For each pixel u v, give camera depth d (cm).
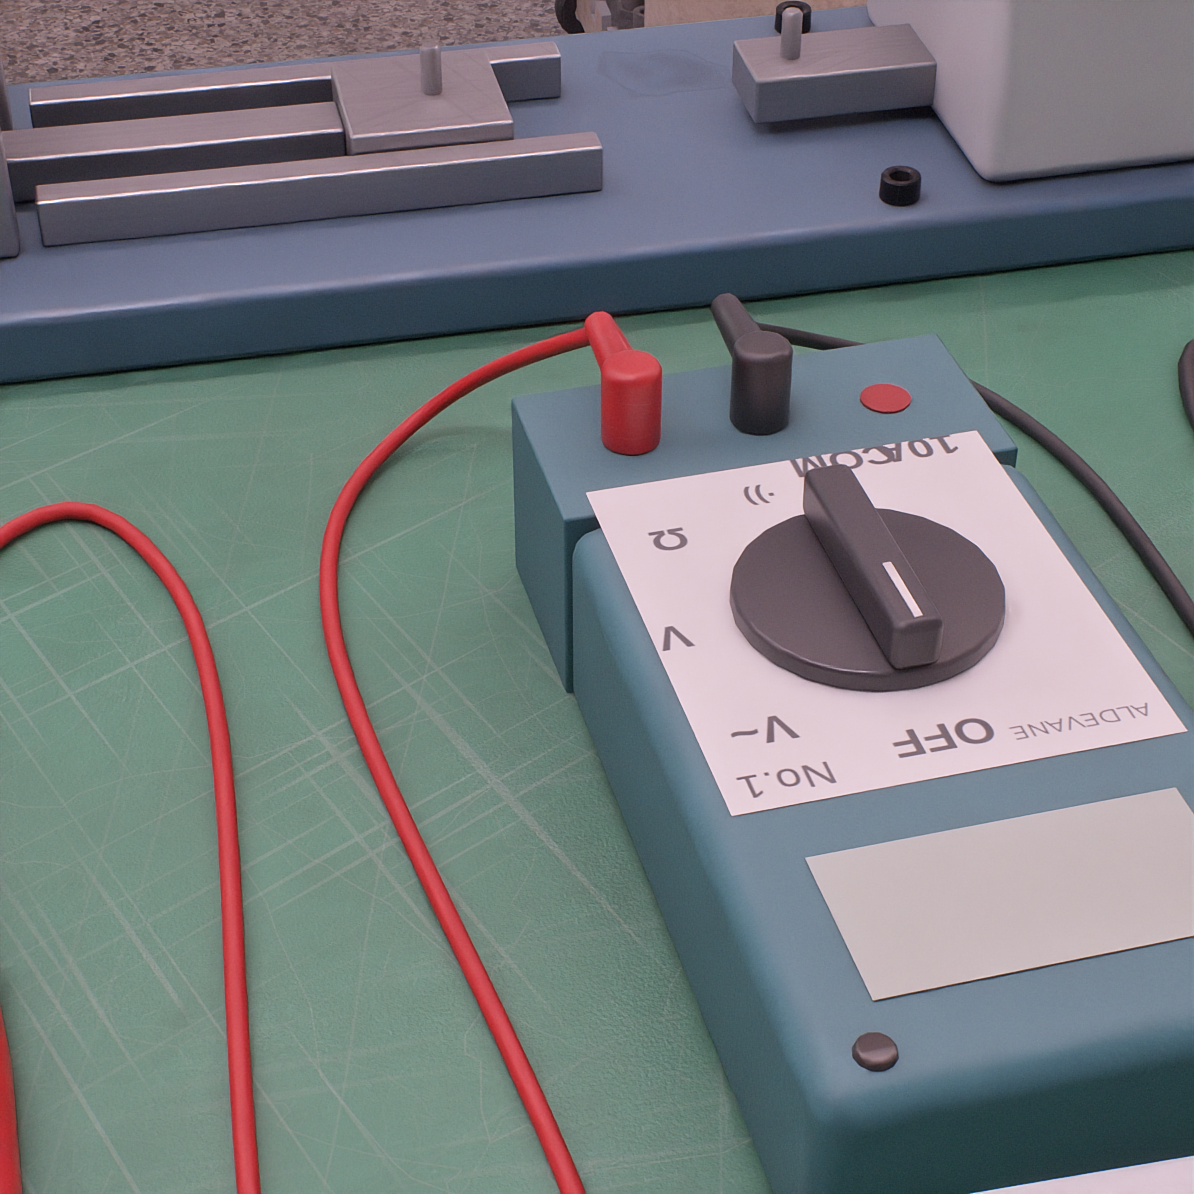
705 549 42.7
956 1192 34.6
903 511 43.6
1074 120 57.3
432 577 49.0
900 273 57.8
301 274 55.1
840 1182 33.8
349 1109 38.1
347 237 56.4
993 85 56.5
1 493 51.4
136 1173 37.2
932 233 57.2
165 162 57.7
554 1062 38.9
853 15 65.8
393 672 46.6
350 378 54.9
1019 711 39.2
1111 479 51.6
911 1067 33.4
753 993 35.3
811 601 40.9
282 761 44.6
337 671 46.2
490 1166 37.2
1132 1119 34.6
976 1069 33.4
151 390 54.5
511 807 43.6
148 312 54.2
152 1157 37.4
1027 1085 33.6
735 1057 37.1
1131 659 40.3
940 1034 33.8
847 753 38.4
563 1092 38.4
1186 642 47.3
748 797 37.6
